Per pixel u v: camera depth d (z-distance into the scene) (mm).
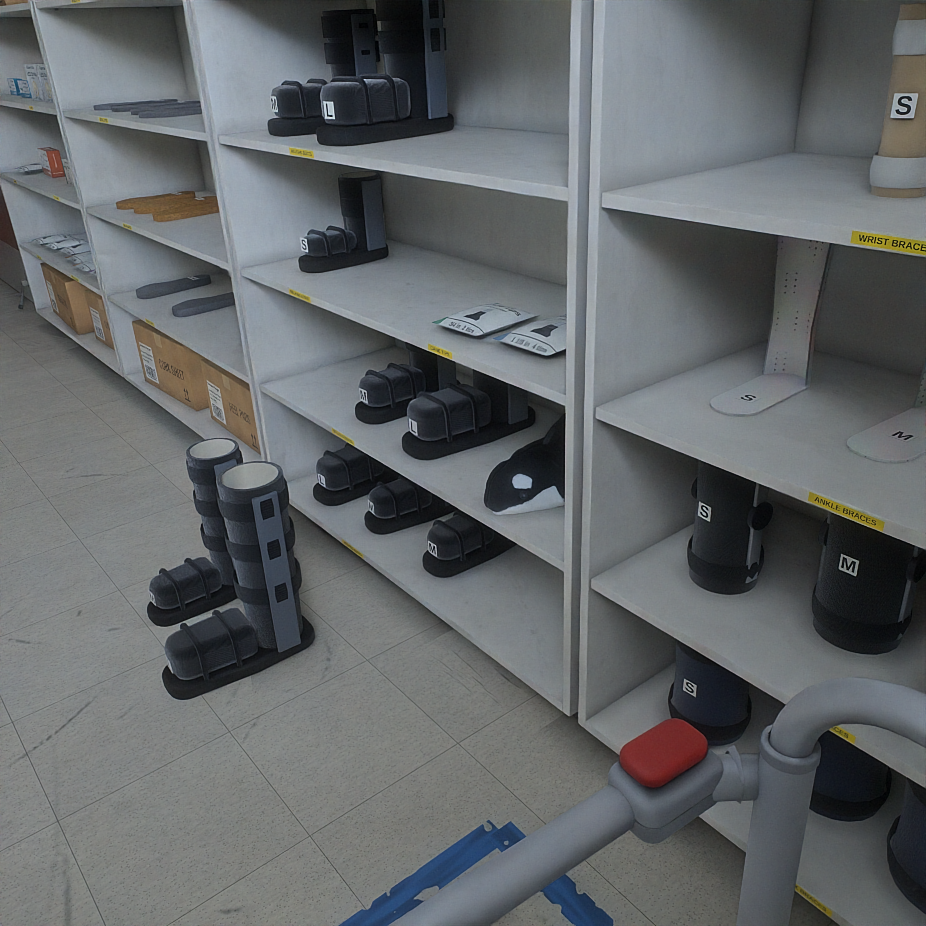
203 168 3069
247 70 1925
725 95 1189
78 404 3129
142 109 2498
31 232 3866
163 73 2904
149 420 2970
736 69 1186
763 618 1262
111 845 1415
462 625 1755
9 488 2561
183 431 2875
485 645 1696
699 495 1289
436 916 420
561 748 1553
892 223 870
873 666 1162
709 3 1112
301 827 1426
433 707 1660
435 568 1898
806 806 484
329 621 1915
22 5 2725
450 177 1333
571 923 1256
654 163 1147
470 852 1367
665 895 1289
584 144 1110
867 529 1106
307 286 1890
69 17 2690
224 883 1341
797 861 505
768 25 1196
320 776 1520
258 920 1283
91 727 1657
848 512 966
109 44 2779
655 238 1198
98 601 2025
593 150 1087
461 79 1865
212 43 1862
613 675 1510
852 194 1011
